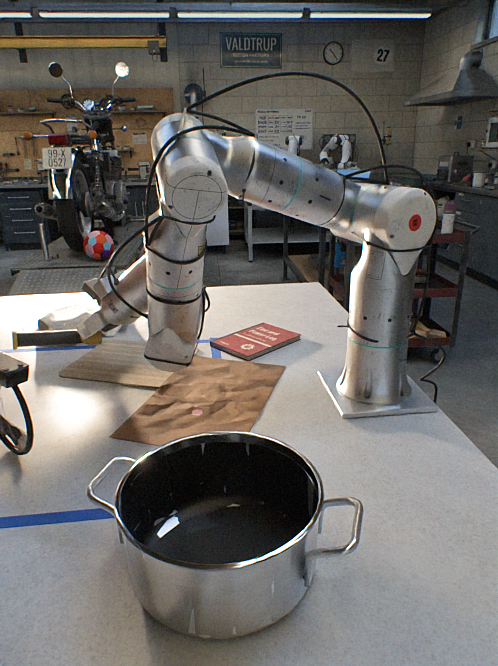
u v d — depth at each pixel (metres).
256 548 0.666
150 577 0.531
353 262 2.859
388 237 0.879
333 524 0.709
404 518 0.718
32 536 0.696
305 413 1.004
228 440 0.722
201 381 1.146
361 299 0.967
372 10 5.830
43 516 0.734
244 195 0.826
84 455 0.879
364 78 7.341
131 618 0.572
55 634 0.555
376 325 0.965
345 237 1.011
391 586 0.608
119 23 6.829
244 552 0.659
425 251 6.288
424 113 7.309
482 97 5.690
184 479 0.725
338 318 1.551
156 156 0.782
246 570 0.501
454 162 5.629
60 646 0.541
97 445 0.908
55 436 0.939
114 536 0.694
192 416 0.998
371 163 7.786
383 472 0.819
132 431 0.948
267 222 7.357
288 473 0.692
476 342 3.515
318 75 0.780
